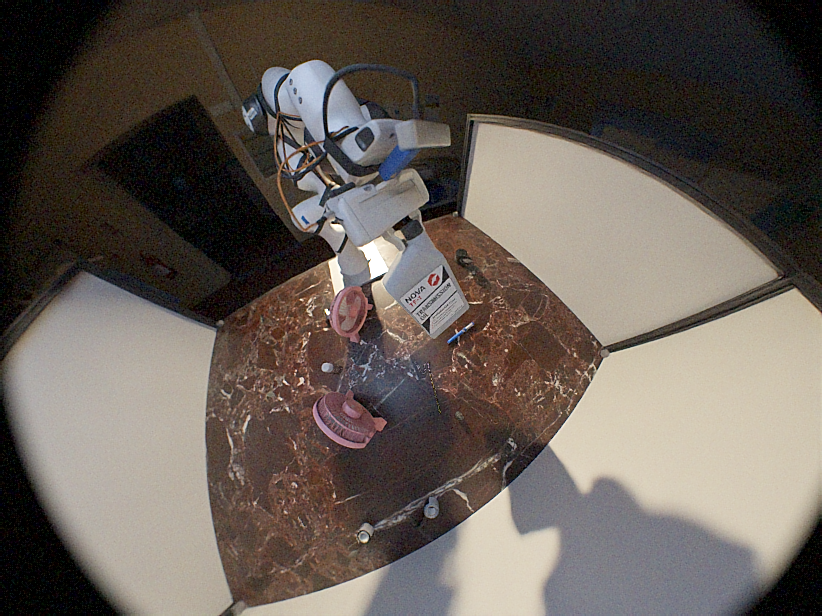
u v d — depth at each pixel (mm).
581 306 575
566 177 401
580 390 440
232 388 395
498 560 128
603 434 245
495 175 649
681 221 182
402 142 115
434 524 250
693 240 170
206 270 1318
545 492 219
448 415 426
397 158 156
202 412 305
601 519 103
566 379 468
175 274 960
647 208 243
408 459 353
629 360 361
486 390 466
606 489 139
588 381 454
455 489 306
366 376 484
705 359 136
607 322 483
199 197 2134
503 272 752
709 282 158
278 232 2542
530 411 420
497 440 379
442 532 237
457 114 1825
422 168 1775
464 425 408
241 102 582
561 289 641
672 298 253
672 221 201
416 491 302
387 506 274
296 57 572
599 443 234
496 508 249
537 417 407
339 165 162
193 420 260
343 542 200
